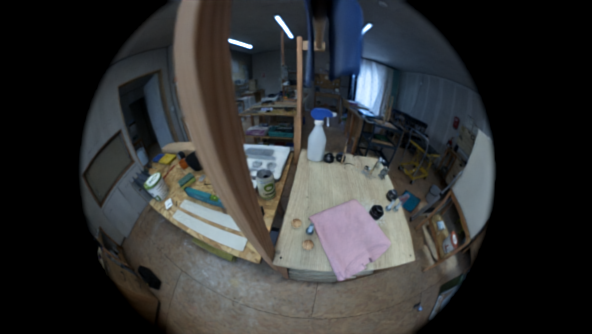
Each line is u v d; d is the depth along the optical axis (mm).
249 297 663
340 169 537
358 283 700
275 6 704
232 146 85
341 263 241
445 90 892
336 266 239
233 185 93
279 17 1047
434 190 1166
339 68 86
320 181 484
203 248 963
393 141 2781
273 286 759
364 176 498
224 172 80
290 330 424
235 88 3523
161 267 639
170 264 716
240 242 357
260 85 4594
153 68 803
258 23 1234
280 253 285
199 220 406
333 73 133
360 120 1785
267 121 3652
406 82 2584
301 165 562
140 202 1114
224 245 344
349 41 51
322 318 499
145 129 3010
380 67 2818
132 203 945
